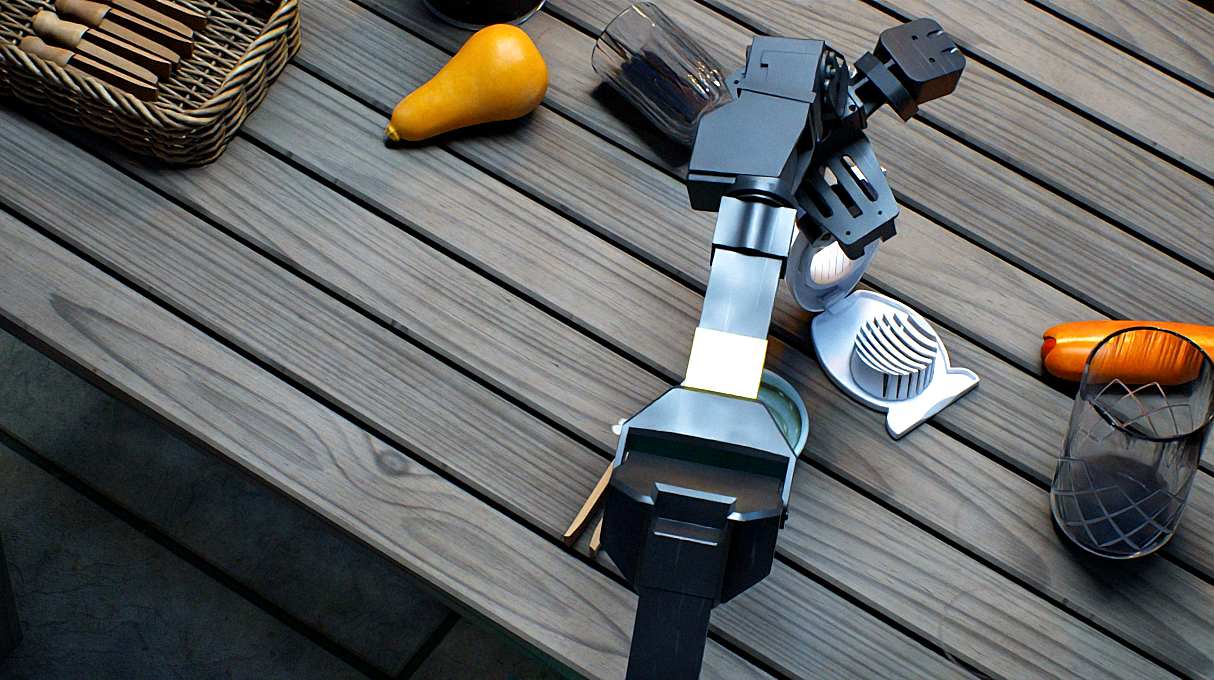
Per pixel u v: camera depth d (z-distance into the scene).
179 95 2.262
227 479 2.947
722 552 1.704
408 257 2.192
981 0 2.362
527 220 2.216
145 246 2.186
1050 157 2.274
